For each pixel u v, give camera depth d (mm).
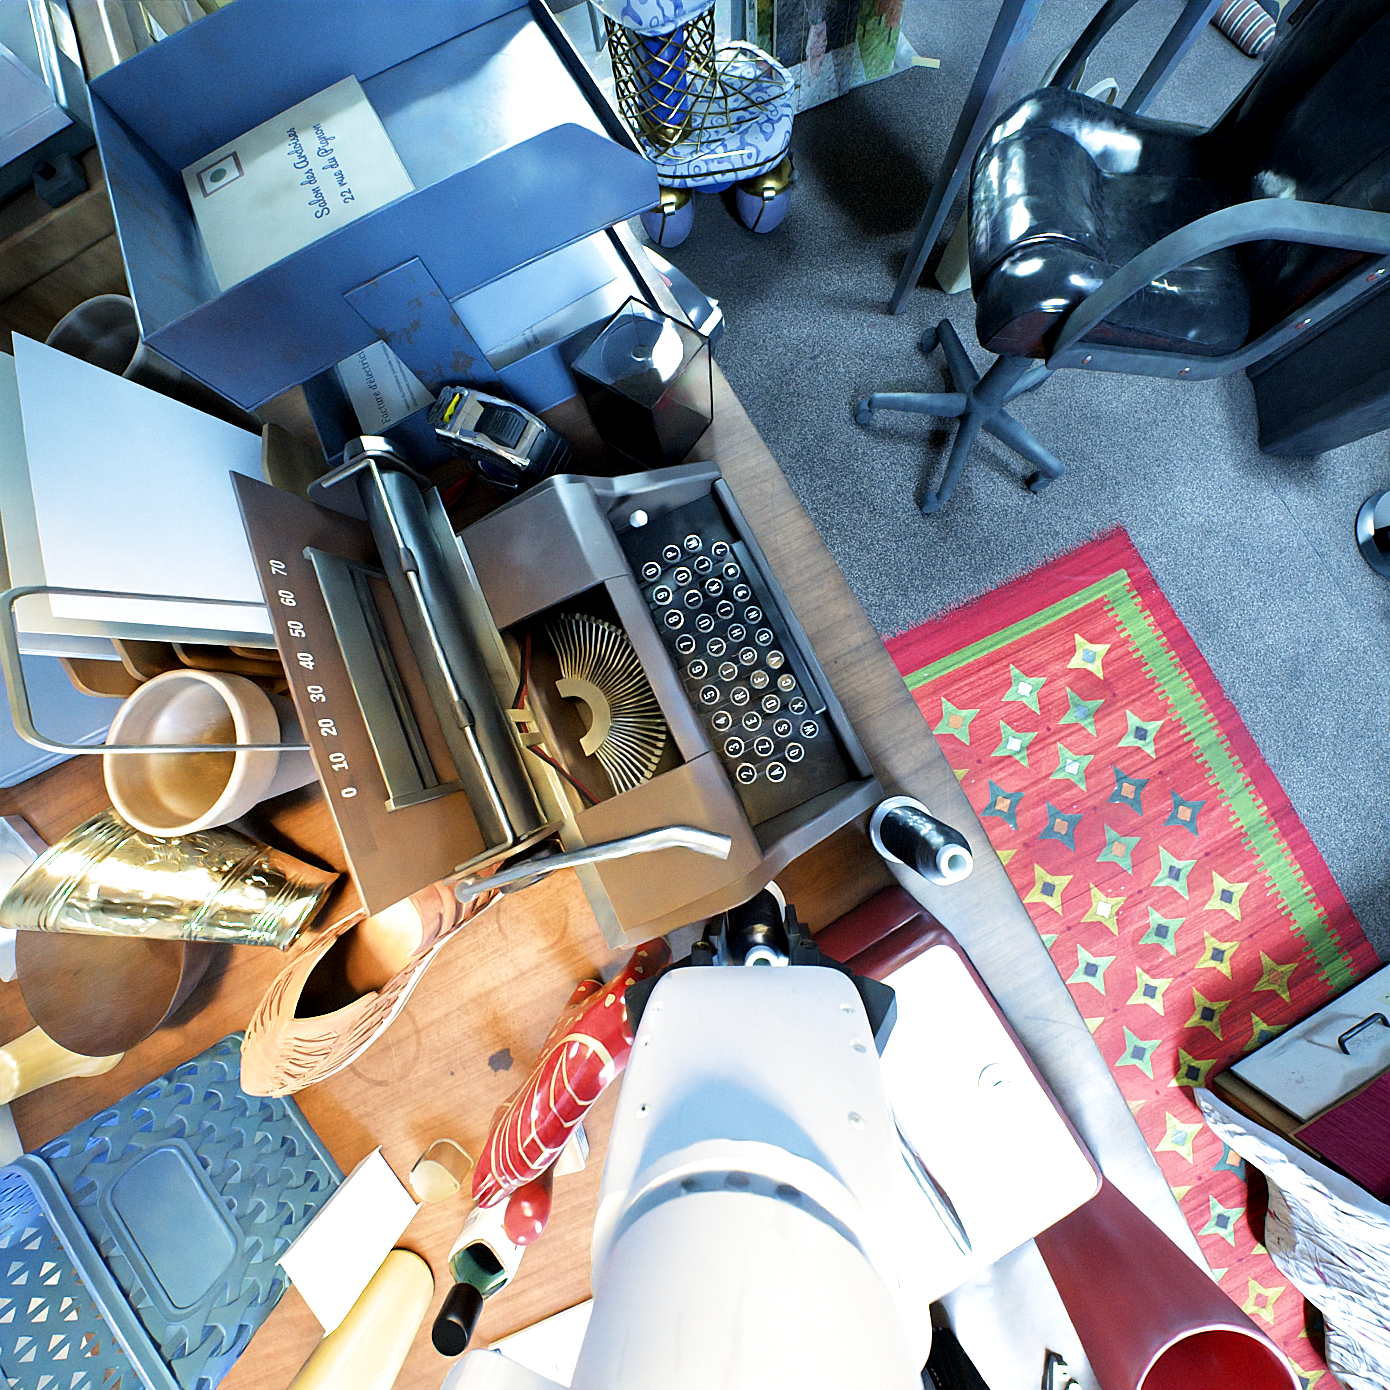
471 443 254
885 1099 110
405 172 240
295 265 188
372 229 190
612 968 295
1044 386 1097
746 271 1174
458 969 299
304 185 240
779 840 240
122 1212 285
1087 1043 274
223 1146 250
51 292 311
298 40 231
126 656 232
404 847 185
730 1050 127
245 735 224
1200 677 997
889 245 1163
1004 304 586
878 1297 67
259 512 187
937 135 1199
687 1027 140
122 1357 262
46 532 180
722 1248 68
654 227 1099
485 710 208
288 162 243
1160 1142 893
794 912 235
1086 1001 935
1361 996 871
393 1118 290
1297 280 490
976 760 1004
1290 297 505
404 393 323
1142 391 1083
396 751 196
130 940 306
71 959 283
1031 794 990
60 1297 259
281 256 234
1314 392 937
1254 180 549
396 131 251
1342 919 922
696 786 210
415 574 206
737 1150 85
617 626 262
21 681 101
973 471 1081
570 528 225
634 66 796
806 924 233
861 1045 129
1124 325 569
